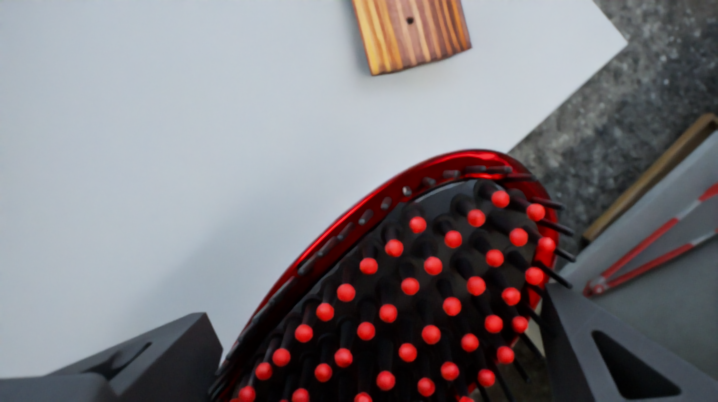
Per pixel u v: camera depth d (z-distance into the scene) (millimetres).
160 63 391
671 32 1086
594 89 1107
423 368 116
